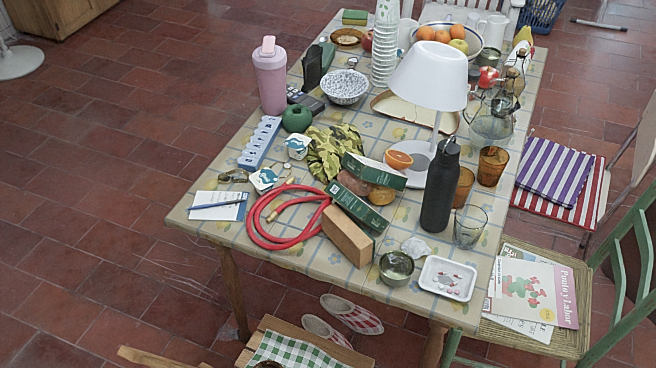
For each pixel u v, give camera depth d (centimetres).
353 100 161.6
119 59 322.2
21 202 240.1
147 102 291.8
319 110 162.2
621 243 197.3
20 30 339.0
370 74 177.5
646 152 147.8
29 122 280.3
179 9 365.8
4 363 186.3
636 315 118.6
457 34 173.4
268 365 125.5
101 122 279.9
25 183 248.6
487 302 150.4
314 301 202.9
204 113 284.6
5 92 299.3
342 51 187.6
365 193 133.8
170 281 209.7
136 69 314.5
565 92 295.1
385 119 160.7
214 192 139.2
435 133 142.4
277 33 342.3
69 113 285.4
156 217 233.2
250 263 215.5
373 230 130.5
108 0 356.2
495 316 147.7
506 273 157.3
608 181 183.6
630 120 277.6
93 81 306.2
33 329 195.5
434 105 118.9
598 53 322.6
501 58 183.7
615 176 248.8
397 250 121.2
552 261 160.6
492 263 123.3
